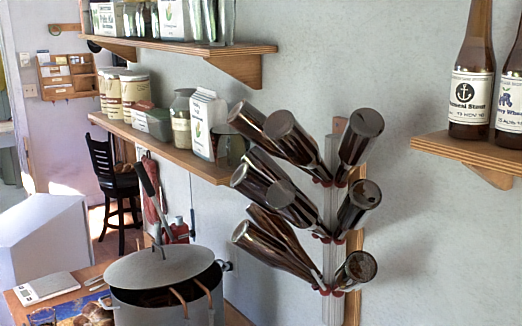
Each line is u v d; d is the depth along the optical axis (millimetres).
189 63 1664
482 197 870
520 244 829
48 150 4845
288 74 1246
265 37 1295
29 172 4736
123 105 1837
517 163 647
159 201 2046
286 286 1436
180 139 1498
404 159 996
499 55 798
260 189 1425
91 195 5187
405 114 973
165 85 1851
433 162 940
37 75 4635
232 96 1481
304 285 1362
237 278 1673
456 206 917
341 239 1098
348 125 1079
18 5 4416
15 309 1902
